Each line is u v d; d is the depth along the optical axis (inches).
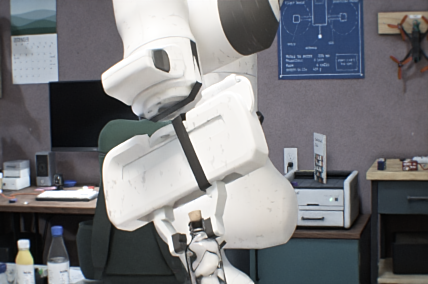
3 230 196.33
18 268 105.13
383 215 180.44
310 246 168.49
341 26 182.20
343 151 184.36
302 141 186.72
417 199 161.64
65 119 193.21
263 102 188.47
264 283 171.73
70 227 204.08
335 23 182.52
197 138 39.19
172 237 39.47
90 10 198.21
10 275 115.80
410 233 176.82
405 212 163.95
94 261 109.95
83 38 199.25
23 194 188.77
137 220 40.61
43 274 121.12
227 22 42.56
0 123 207.25
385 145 181.70
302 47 184.99
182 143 39.01
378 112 181.57
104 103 190.21
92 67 199.18
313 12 183.70
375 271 166.41
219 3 42.59
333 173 179.79
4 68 205.76
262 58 187.74
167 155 39.89
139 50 40.07
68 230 204.30
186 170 39.13
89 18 198.44
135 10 40.57
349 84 182.85
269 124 188.48
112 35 197.16
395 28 178.39
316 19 183.63
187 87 40.19
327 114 184.70
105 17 197.29
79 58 199.94
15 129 206.20
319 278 168.48
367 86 181.79
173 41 40.01
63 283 102.90
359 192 184.08
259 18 42.50
